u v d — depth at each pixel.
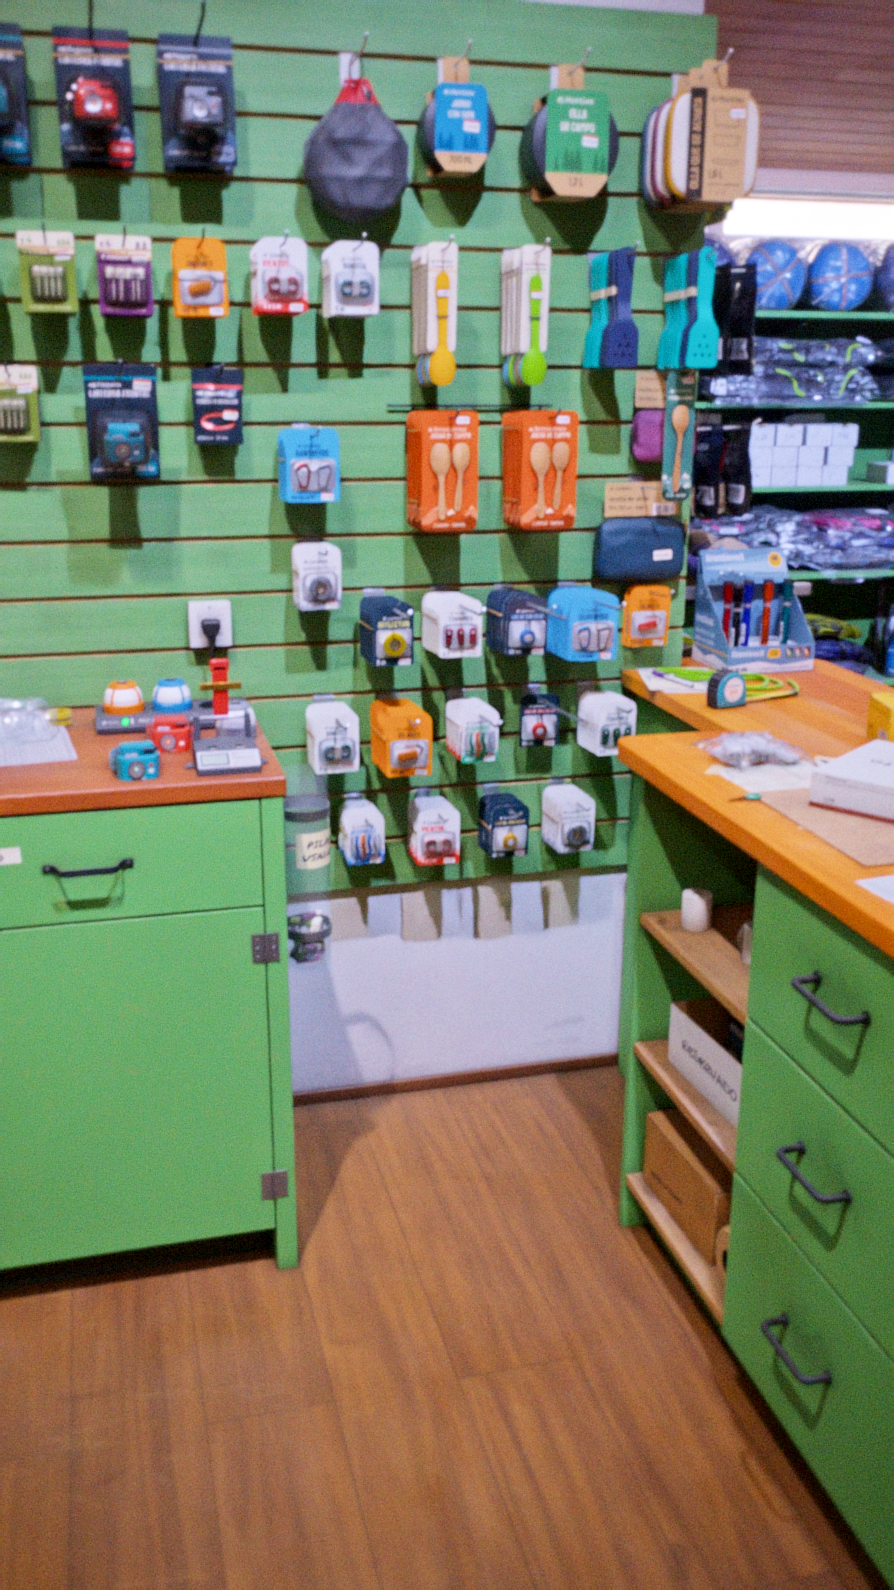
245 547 2.439
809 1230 1.695
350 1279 2.269
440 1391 2.020
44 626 2.388
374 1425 1.954
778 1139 1.760
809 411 5.348
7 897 1.986
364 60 2.259
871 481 5.263
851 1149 1.582
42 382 2.274
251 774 2.048
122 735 2.264
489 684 2.648
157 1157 2.171
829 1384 1.667
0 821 1.952
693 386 2.467
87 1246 2.184
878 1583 1.704
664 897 2.237
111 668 2.439
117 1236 2.193
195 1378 2.044
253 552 2.445
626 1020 2.887
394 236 2.352
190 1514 1.800
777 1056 1.746
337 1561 1.730
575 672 2.674
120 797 1.983
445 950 2.799
